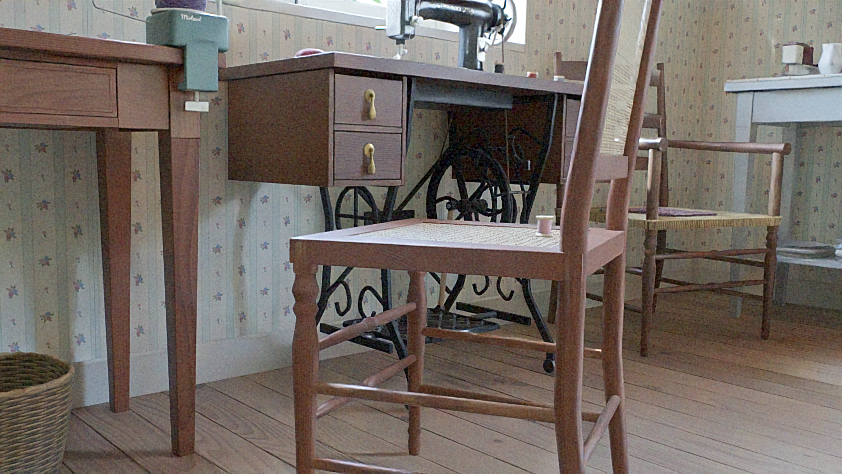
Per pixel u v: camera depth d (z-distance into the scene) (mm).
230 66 1874
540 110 2050
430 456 1455
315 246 1037
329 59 1476
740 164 2768
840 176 2994
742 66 3255
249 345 1964
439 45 2329
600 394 1863
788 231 3048
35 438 1275
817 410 1776
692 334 2533
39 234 1617
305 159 1574
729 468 1428
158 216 1788
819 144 3044
